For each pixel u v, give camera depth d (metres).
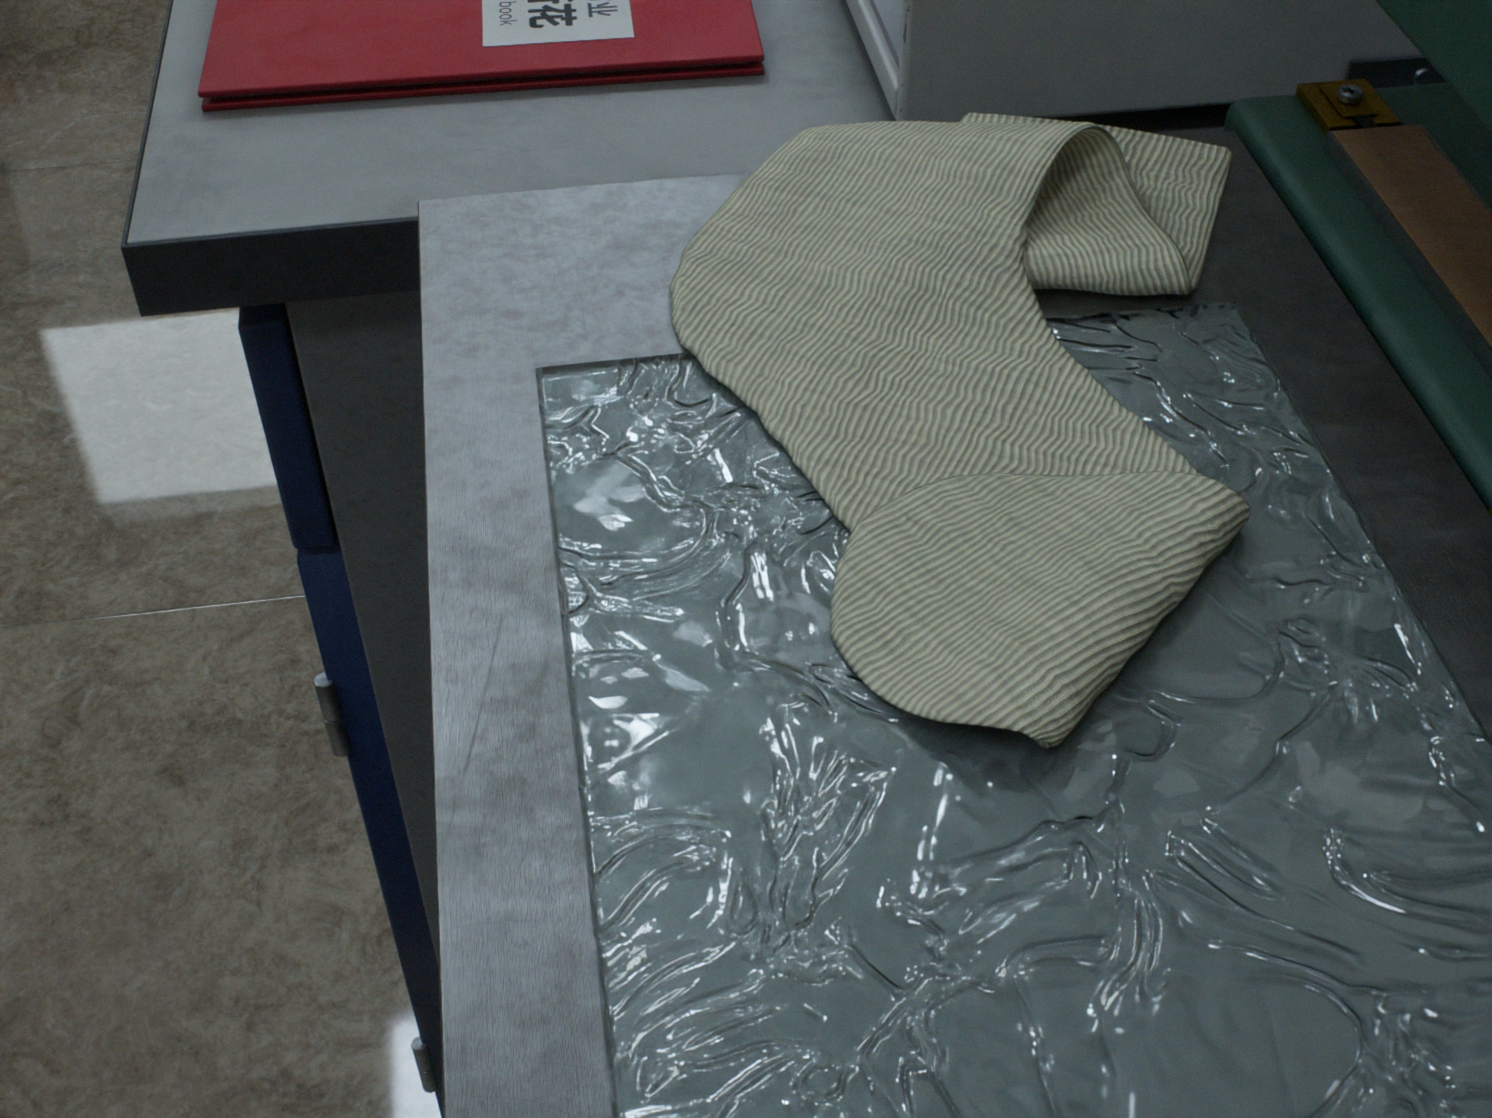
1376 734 0.384
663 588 0.417
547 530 0.432
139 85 2.292
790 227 0.516
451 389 0.472
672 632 0.407
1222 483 0.423
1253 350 0.482
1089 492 0.425
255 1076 1.263
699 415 0.463
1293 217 0.537
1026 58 0.628
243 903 1.371
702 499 0.440
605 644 0.405
